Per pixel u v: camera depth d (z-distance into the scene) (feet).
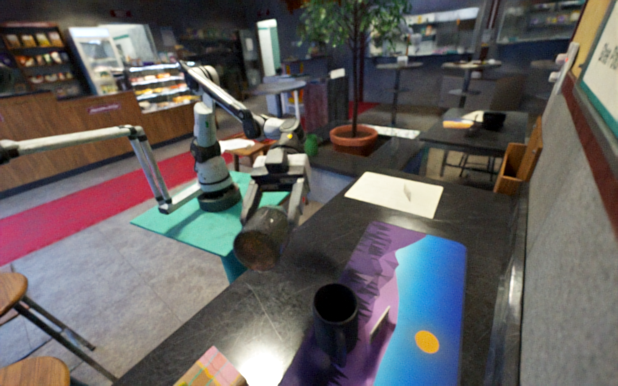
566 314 0.932
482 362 1.400
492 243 2.169
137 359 4.365
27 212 9.068
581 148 1.356
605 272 0.769
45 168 10.917
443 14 21.196
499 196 2.766
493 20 14.146
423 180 3.192
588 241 0.941
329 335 1.376
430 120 15.126
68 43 15.449
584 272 0.897
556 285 1.107
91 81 15.884
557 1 12.530
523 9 13.444
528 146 3.335
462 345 1.483
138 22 18.347
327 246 2.287
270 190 1.490
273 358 1.498
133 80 13.082
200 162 2.747
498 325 1.544
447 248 2.144
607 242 0.811
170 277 5.925
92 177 11.427
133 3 17.844
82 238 7.500
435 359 1.421
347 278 1.950
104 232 7.681
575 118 1.588
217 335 1.645
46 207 9.285
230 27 23.947
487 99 12.754
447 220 2.478
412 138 8.617
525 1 13.182
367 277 1.945
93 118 11.764
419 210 2.652
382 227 2.444
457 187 2.989
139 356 4.406
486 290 1.784
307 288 1.910
